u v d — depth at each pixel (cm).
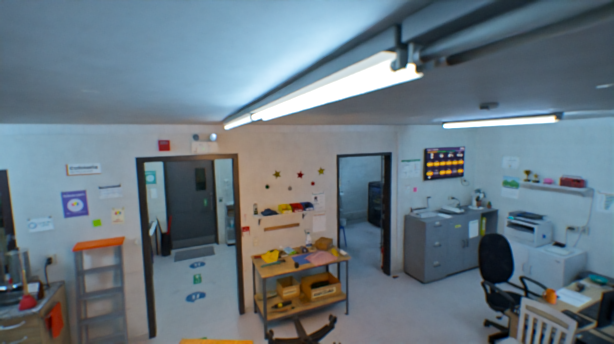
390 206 447.0
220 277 465.0
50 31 48.7
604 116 330.5
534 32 35.3
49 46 56.1
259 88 106.4
